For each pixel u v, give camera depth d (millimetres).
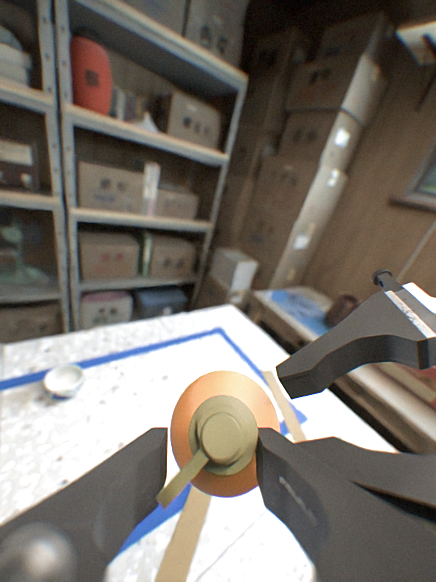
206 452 98
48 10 848
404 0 1142
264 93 1413
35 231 1352
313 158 1285
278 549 449
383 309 140
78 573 53
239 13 1234
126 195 1353
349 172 1409
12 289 1318
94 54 1016
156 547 414
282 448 106
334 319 1160
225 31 1233
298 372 136
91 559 56
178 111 1303
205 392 162
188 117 1342
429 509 91
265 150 1571
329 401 808
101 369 703
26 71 931
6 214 1238
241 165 1663
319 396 817
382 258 1304
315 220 1421
